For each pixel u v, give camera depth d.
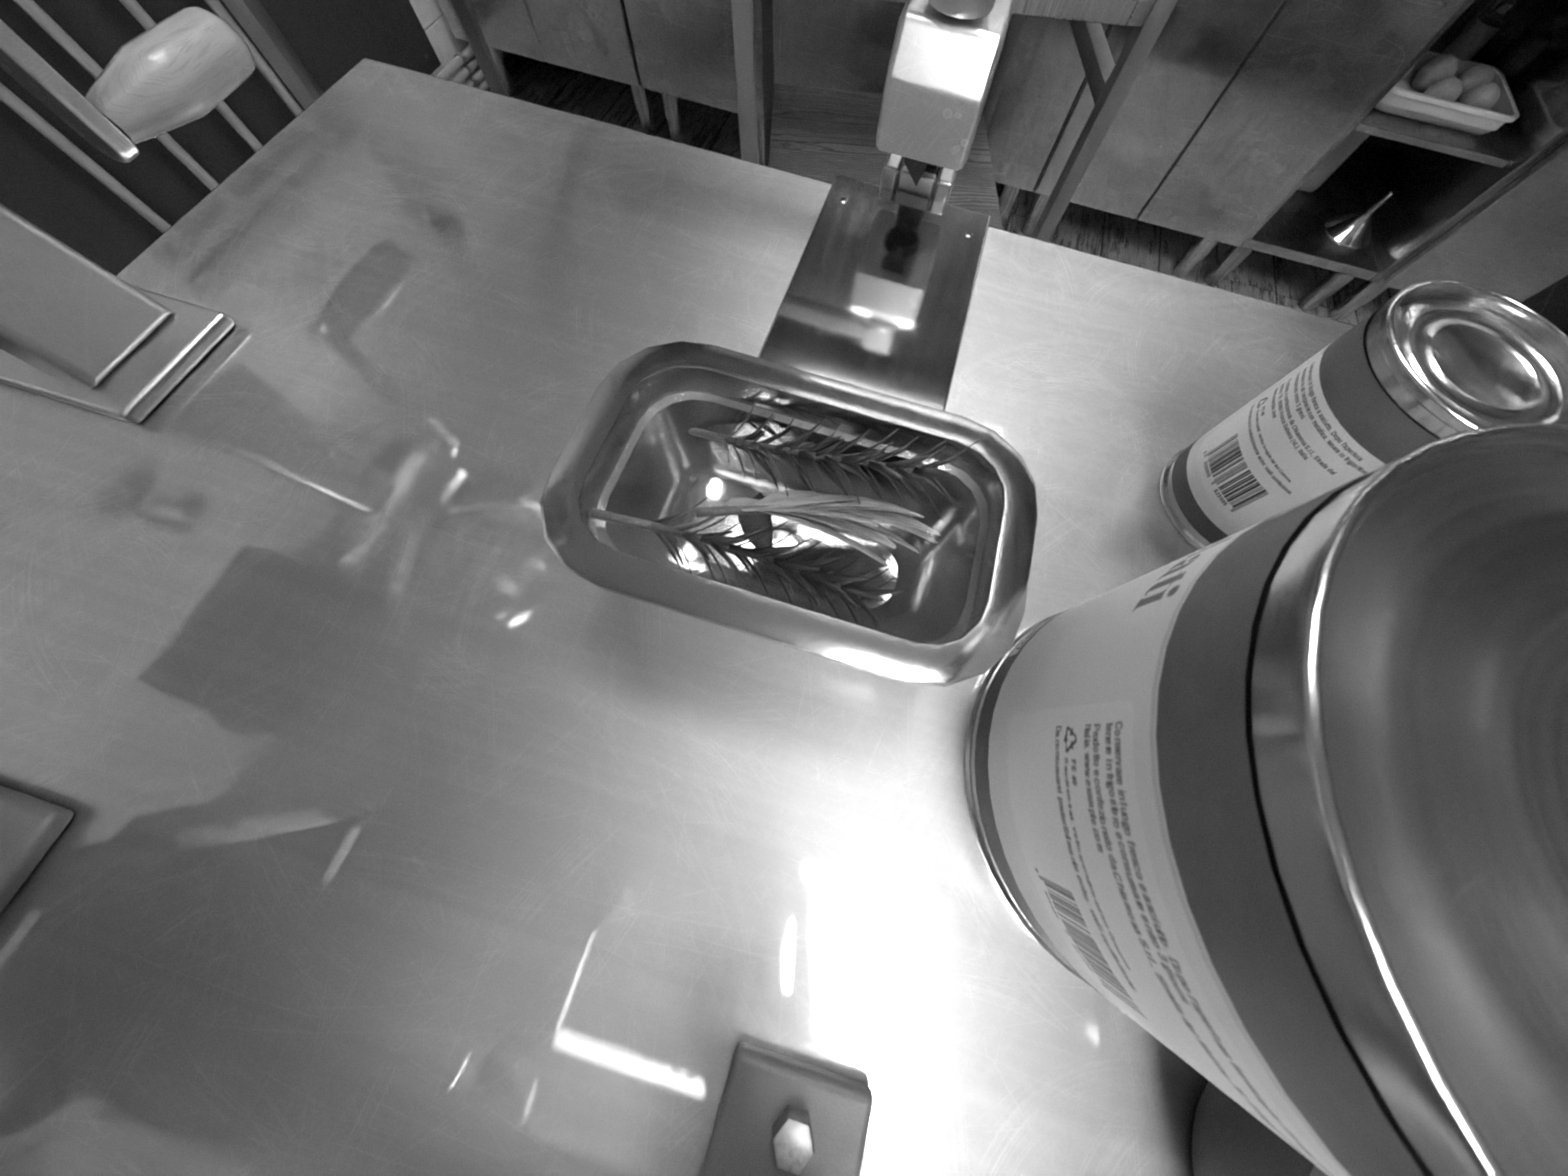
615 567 0.166
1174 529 0.261
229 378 0.254
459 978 0.176
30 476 0.229
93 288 0.227
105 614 0.210
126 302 0.237
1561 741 0.081
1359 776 0.077
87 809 0.186
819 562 0.204
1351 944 0.067
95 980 0.169
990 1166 0.168
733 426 0.220
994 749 0.185
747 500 0.202
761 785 0.204
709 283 0.299
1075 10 0.530
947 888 0.196
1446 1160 0.063
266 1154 0.157
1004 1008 0.183
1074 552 0.252
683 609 0.162
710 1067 0.172
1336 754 0.078
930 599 0.220
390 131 0.327
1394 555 0.092
